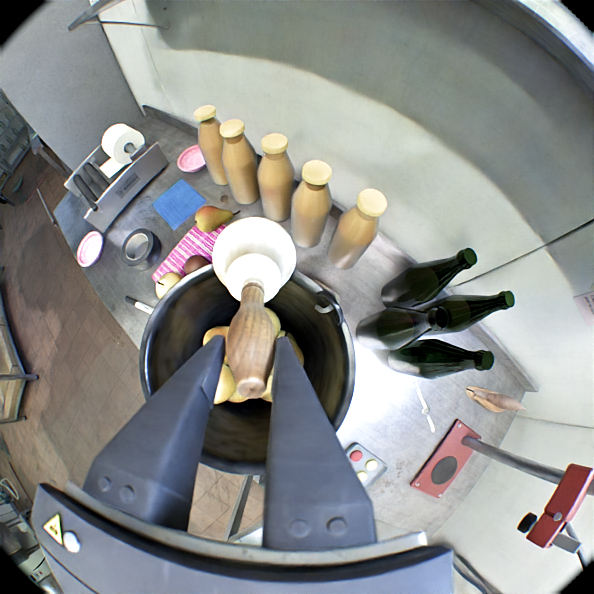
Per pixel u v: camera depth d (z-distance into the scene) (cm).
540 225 23.7
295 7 17.1
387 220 52.8
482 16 6.5
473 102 18.3
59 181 164.9
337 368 33.3
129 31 26.4
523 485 46.7
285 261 21.4
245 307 12.7
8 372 91.8
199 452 7.2
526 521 15.0
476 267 42.9
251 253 17.4
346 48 21.8
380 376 55.8
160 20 22.9
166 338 32.6
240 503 79.0
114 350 134.8
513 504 43.6
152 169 60.7
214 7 19.2
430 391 55.4
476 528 49.0
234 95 43.8
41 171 169.6
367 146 38.1
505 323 47.3
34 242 146.9
